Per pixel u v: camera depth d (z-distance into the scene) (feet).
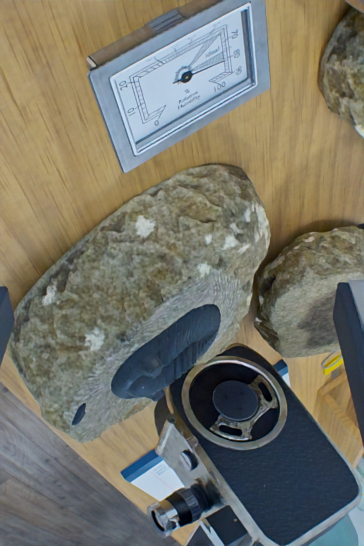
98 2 0.586
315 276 1.018
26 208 0.735
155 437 1.528
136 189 0.823
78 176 0.746
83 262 0.807
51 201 0.751
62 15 0.575
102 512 10.968
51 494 8.998
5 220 0.730
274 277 1.071
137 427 1.416
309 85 0.865
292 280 1.035
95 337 0.816
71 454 8.324
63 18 0.578
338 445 2.183
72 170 0.733
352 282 0.362
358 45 0.777
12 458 7.448
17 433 7.058
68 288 0.807
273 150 0.931
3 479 7.739
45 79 0.619
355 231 1.088
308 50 0.809
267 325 1.160
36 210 0.747
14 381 0.991
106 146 0.736
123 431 1.388
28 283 0.837
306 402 2.094
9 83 0.598
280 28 0.750
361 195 1.204
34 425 7.143
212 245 0.817
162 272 0.803
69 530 10.724
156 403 1.375
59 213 0.774
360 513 4.480
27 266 0.811
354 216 1.254
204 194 0.829
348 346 0.336
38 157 0.689
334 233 1.072
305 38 0.788
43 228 0.777
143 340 0.823
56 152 0.699
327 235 1.073
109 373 0.823
